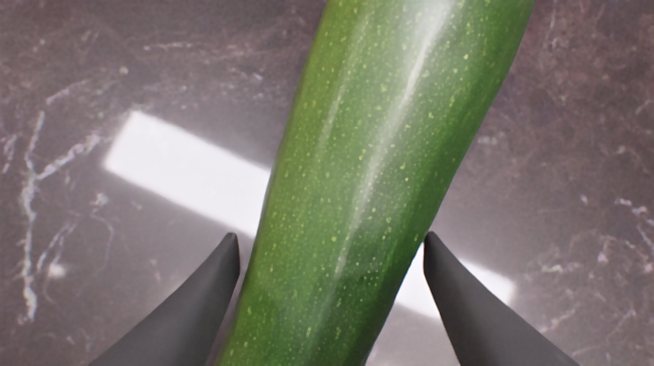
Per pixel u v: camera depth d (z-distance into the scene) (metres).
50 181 0.191
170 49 0.203
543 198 0.208
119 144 0.195
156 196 0.194
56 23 0.200
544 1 0.221
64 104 0.196
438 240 0.135
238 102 0.202
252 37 0.207
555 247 0.205
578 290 0.203
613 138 0.215
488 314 0.095
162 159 0.196
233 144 0.199
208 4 0.207
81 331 0.184
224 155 0.198
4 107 0.193
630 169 0.213
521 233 0.205
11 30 0.198
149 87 0.200
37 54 0.197
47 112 0.194
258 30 0.207
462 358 0.102
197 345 0.099
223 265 0.125
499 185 0.207
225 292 0.126
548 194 0.208
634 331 0.203
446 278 0.116
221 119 0.200
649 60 0.222
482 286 0.107
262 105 0.203
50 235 0.188
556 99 0.215
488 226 0.204
